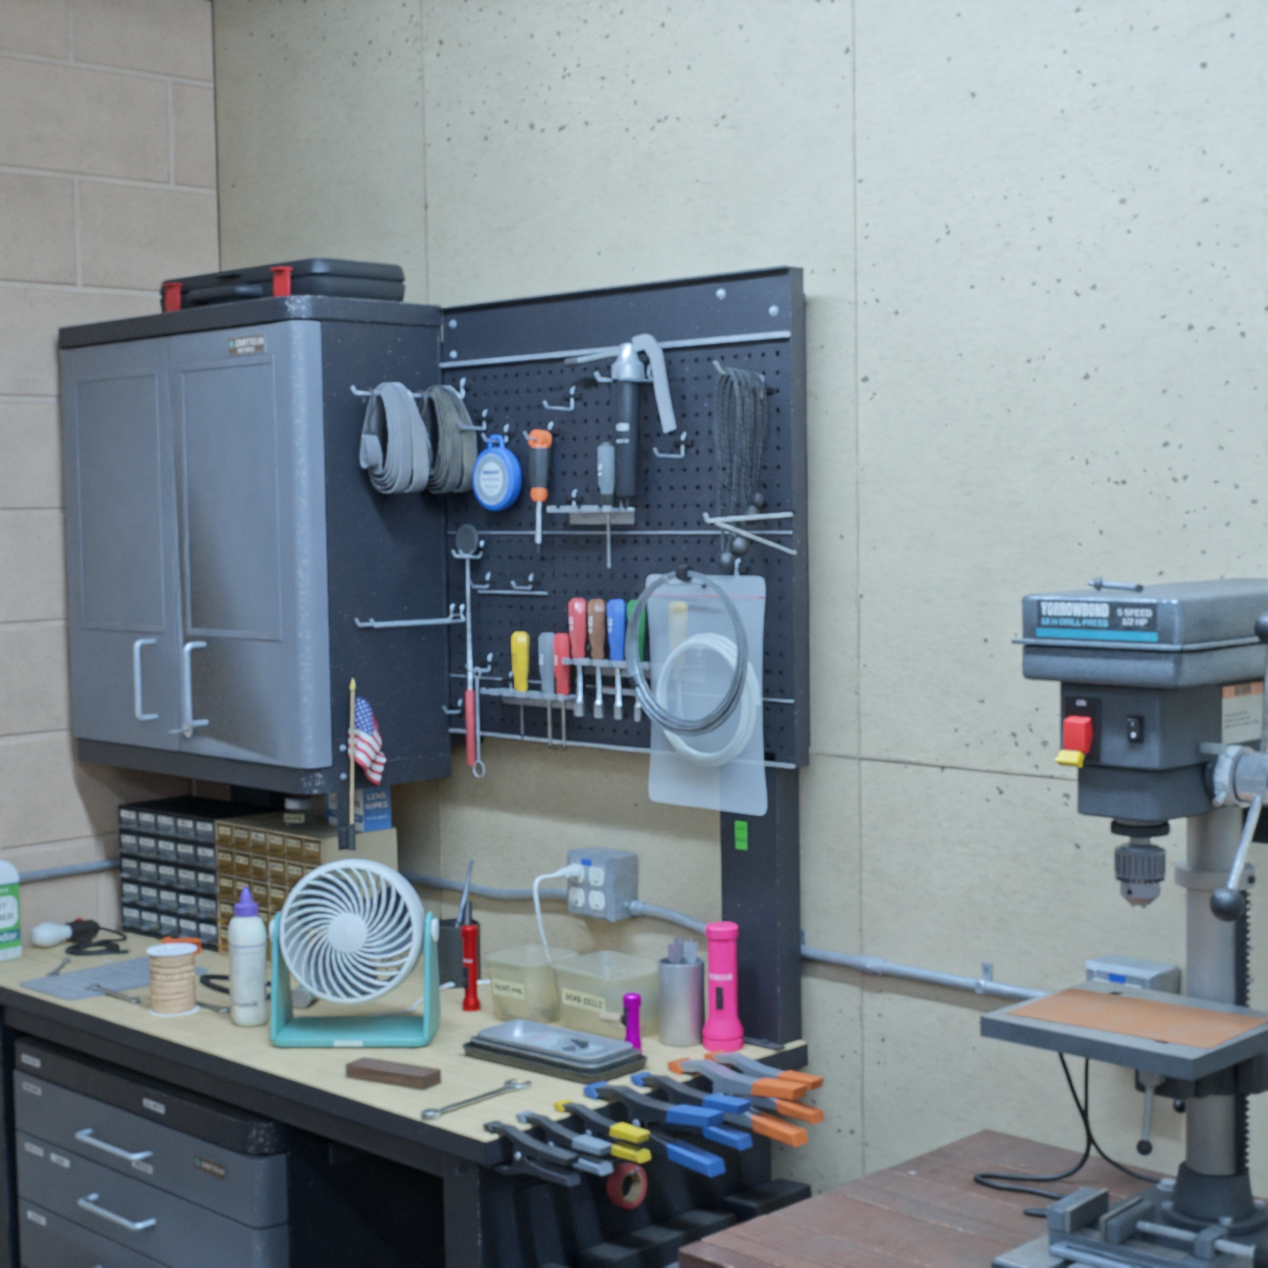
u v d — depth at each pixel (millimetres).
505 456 3227
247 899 3110
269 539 3248
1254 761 2073
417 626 3357
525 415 3237
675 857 3171
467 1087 2754
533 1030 2953
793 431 2850
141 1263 3185
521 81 3317
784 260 2944
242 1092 2969
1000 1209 2440
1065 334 2618
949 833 2795
